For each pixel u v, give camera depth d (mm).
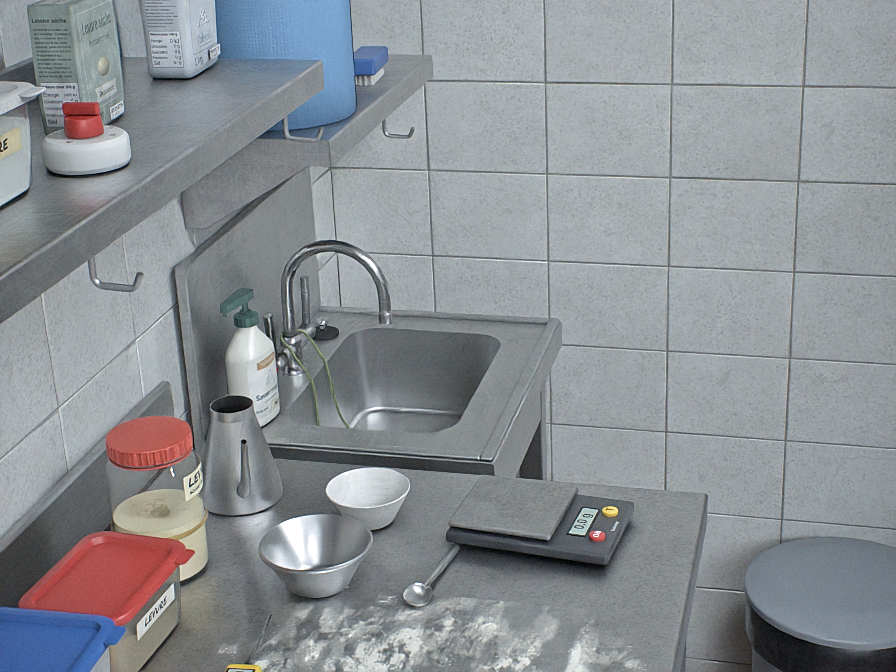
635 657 1506
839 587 2358
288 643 1553
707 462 2618
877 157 2349
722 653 2757
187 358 2004
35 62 1413
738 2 2311
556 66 2417
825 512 2600
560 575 1654
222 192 1974
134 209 1279
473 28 2427
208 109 1522
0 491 1593
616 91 2409
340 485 1796
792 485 2596
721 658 2762
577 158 2467
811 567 2417
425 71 2271
